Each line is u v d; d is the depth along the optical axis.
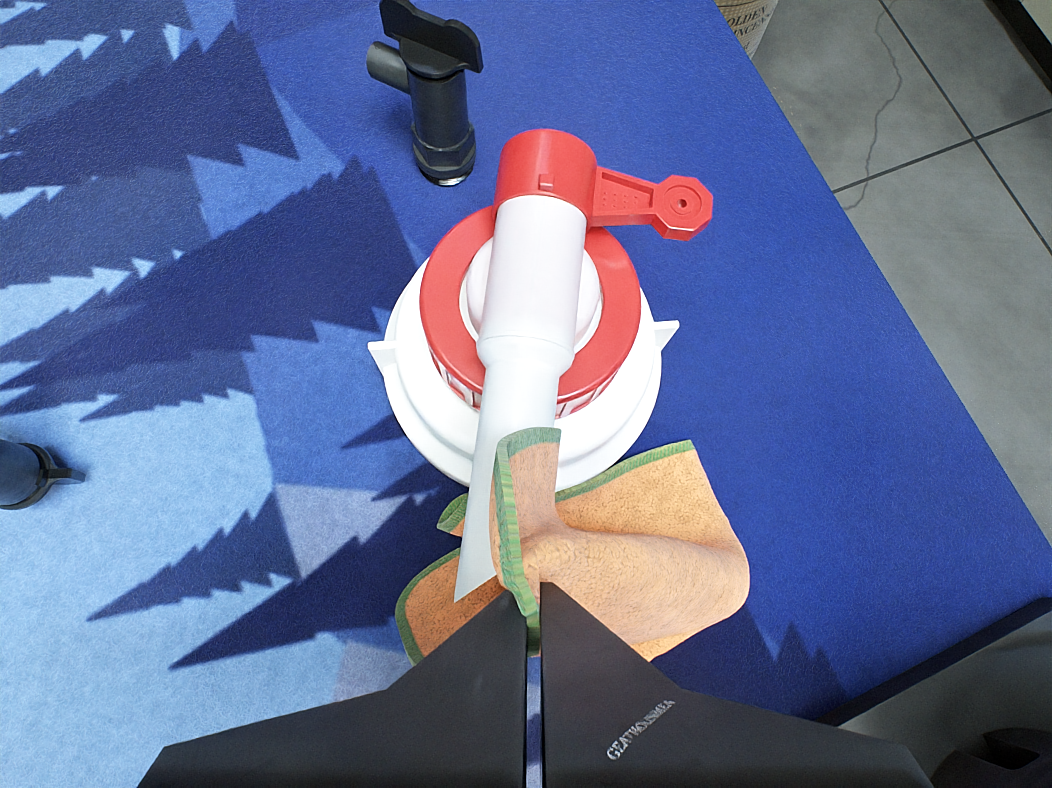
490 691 0.080
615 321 0.214
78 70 0.312
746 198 0.314
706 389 0.287
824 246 0.309
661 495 0.268
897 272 1.157
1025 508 0.280
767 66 1.263
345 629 0.252
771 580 0.266
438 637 0.219
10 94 0.307
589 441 0.237
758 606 0.263
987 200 1.208
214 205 0.297
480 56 0.236
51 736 0.237
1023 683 0.246
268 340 0.282
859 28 1.300
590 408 0.240
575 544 0.129
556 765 0.066
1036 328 1.143
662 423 0.282
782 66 1.265
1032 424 1.094
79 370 0.274
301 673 0.247
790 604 0.264
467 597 0.233
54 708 0.240
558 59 0.330
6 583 0.250
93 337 0.278
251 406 0.274
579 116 0.321
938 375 0.295
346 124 0.313
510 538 0.108
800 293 0.302
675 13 0.342
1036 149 1.245
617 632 0.167
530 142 0.195
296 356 0.280
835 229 0.312
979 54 1.300
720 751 0.068
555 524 0.144
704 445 0.280
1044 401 1.107
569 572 0.128
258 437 0.270
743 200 0.314
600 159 0.315
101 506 0.259
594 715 0.075
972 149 1.237
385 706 0.077
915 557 0.272
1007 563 0.274
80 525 0.257
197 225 0.294
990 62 1.296
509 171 0.196
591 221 0.202
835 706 0.255
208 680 0.245
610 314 0.215
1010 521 0.279
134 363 0.276
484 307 0.191
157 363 0.276
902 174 1.213
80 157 0.300
